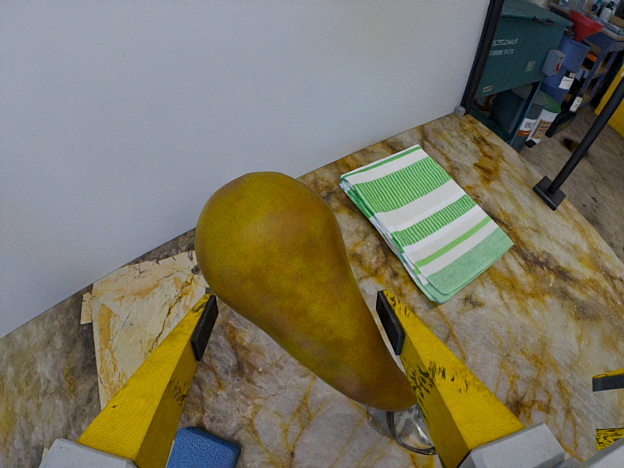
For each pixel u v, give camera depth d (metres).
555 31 0.671
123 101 0.226
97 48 0.175
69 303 0.348
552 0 1.287
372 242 0.384
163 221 0.369
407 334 0.092
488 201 0.412
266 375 0.296
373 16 0.289
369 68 0.354
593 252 0.341
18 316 0.308
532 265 0.343
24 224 0.236
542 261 0.345
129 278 0.370
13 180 0.198
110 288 0.362
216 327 0.330
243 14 0.224
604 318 0.277
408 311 0.105
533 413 0.233
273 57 0.279
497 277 0.340
